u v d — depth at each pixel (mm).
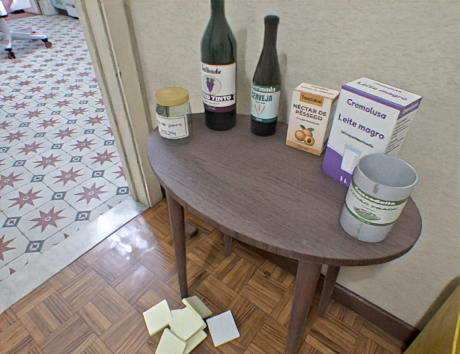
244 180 527
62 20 4074
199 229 1166
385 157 409
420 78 498
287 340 628
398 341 843
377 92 424
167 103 552
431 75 486
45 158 1533
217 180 527
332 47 561
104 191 1337
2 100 2076
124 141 1081
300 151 599
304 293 500
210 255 1071
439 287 685
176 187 512
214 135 645
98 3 773
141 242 1115
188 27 752
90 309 913
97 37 850
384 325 851
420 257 676
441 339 528
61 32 3560
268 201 486
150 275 1007
